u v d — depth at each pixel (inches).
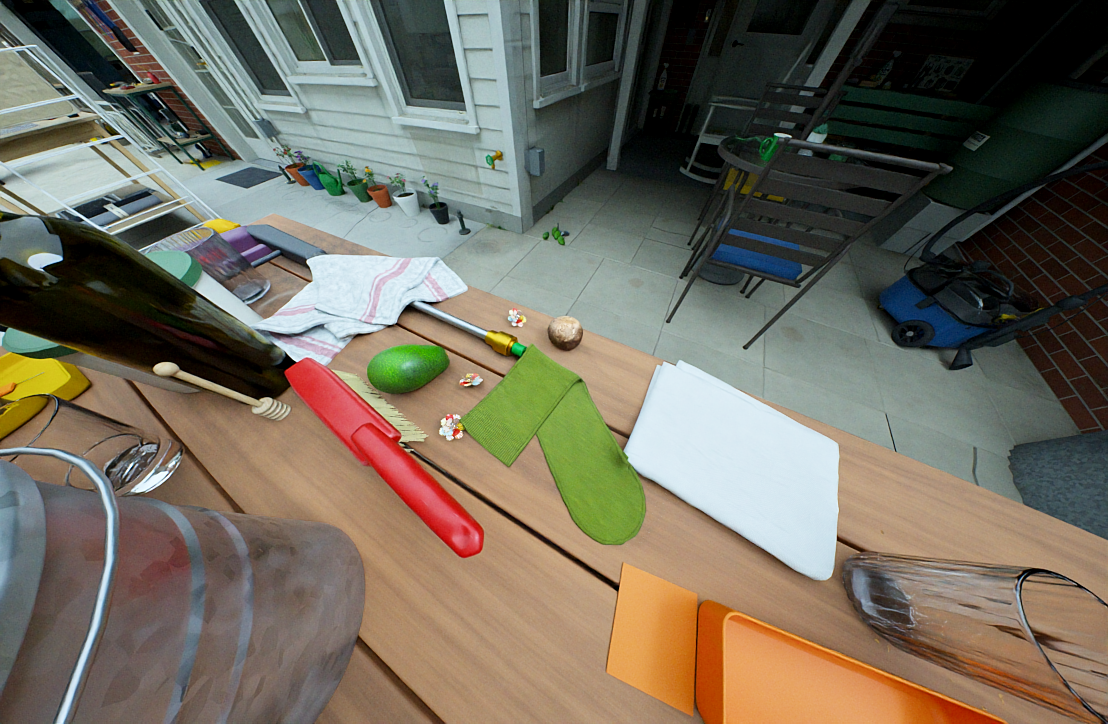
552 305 62.14
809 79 70.97
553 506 8.78
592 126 95.92
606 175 111.48
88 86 172.87
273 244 16.64
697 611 7.18
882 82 105.26
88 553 2.93
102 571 2.70
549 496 8.96
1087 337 45.58
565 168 89.79
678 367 11.82
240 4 63.04
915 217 69.53
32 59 131.47
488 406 10.86
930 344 51.13
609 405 10.98
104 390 11.56
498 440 10.01
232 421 10.62
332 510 8.70
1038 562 7.57
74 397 11.24
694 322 58.67
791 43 108.89
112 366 8.89
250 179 115.67
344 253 18.06
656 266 71.41
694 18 116.44
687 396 10.87
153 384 10.33
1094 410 41.97
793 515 8.05
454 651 6.75
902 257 75.22
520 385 11.36
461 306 14.66
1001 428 43.36
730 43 117.20
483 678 6.46
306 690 5.17
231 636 3.95
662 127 154.88
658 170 115.32
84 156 157.52
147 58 101.34
